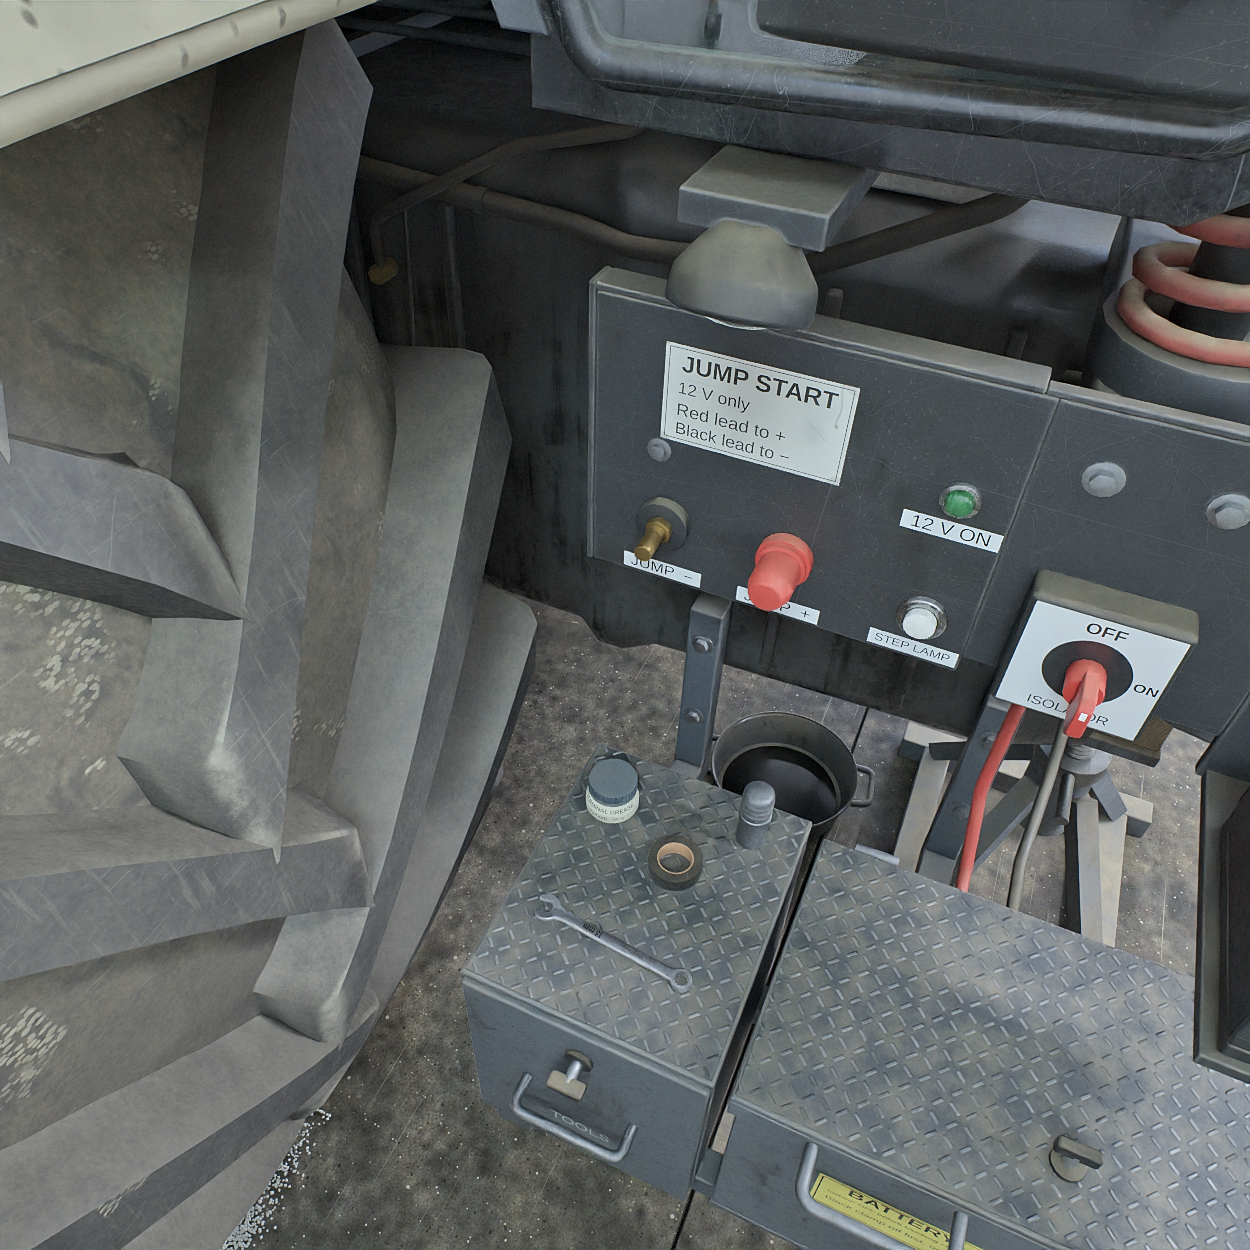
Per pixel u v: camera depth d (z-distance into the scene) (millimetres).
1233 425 633
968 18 403
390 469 915
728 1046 984
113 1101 737
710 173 524
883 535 787
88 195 645
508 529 1579
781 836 1159
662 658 2529
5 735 596
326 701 848
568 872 1114
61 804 632
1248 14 367
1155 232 906
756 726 2302
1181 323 688
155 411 671
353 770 880
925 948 1055
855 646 1431
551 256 1235
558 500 1493
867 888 1104
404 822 895
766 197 503
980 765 1391
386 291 1380
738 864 1130
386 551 897
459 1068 1778
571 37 454
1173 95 393
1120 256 873
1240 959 639
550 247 1227
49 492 548
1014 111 427
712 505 838
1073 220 1102
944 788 2265
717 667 1498
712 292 501
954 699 1420
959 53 412
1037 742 1429
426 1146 1684
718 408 774
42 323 610
